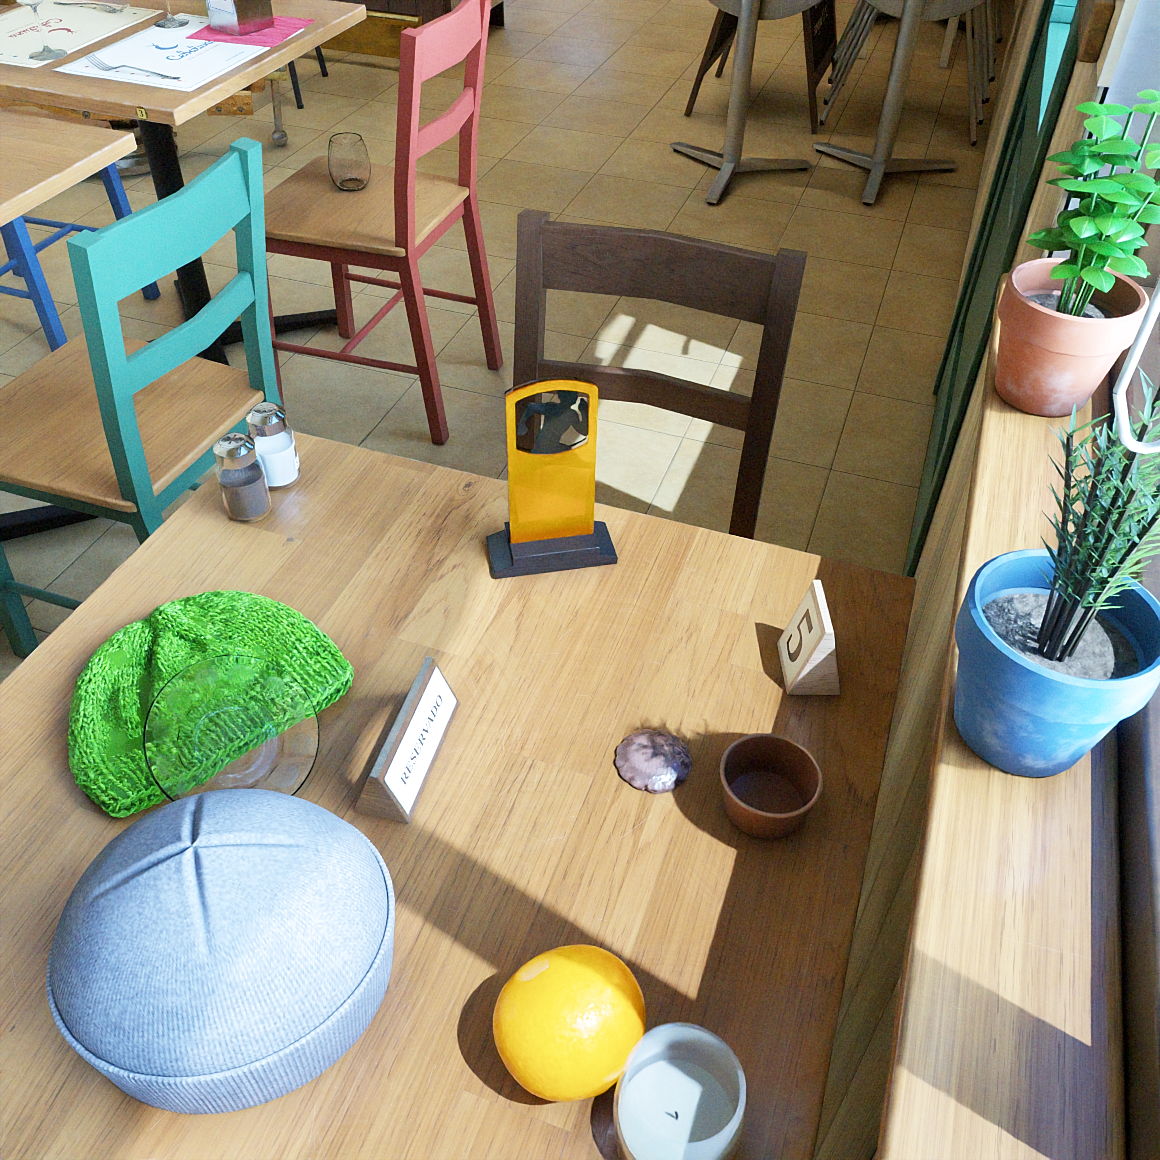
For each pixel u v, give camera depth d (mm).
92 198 3321
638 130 3803
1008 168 2069
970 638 562
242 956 578
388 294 2893
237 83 1989
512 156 3613
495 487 1080
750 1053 664
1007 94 2968
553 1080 591
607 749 837
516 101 4004
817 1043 669
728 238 3173
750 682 891
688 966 705
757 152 3667
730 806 770
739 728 854
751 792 803
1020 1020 496
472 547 1012
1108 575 522
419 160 3577
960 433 1494
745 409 1339
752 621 944
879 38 4638
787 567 997
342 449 1124
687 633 932
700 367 2640
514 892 744
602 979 611
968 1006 501
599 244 1290
